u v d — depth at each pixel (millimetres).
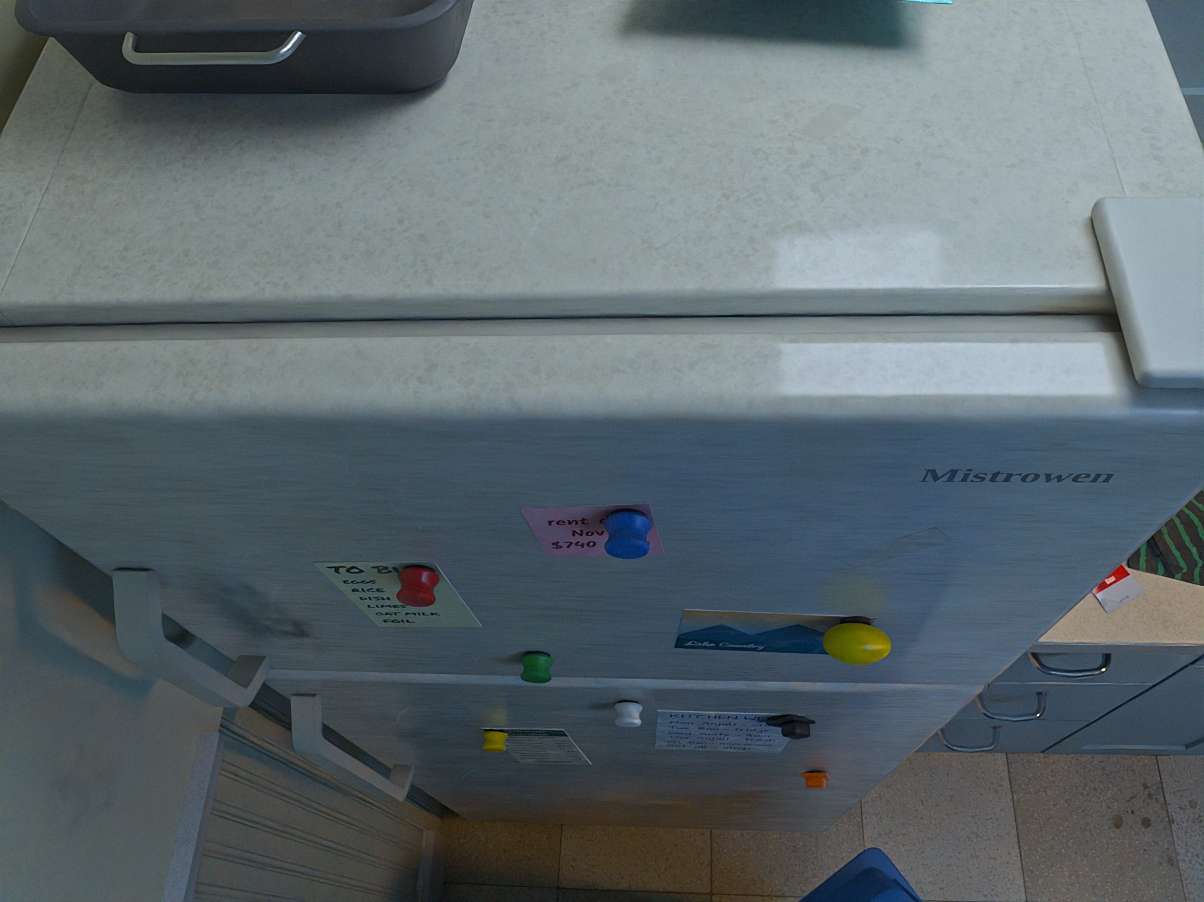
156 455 504
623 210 502
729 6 576
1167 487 486
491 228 503
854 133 517
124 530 600
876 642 666
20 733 688
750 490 510
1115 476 478
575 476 505
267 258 506
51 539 726
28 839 695
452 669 857
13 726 681
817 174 504
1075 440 448
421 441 478
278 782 1143
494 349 470
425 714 1026
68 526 599
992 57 538
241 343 486
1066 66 530
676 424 454
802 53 551
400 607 706
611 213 502
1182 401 429
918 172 500
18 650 687
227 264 506
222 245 513
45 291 507
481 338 476
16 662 685
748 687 876
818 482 498
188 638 933
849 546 571
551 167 521
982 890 1804
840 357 453
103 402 475
